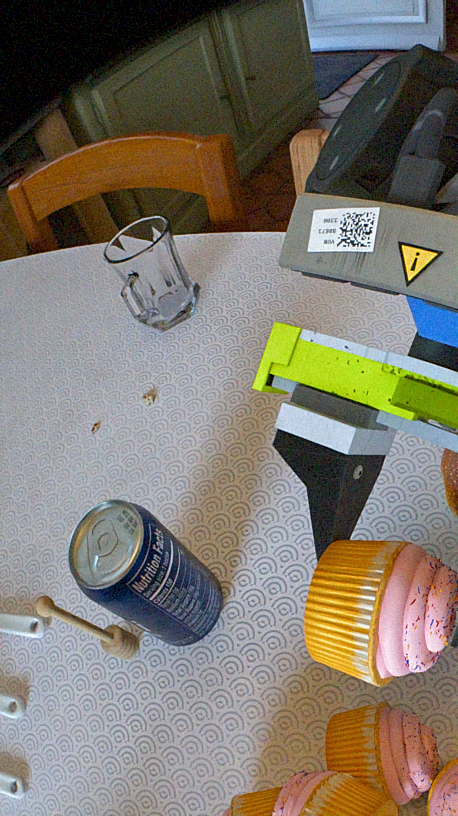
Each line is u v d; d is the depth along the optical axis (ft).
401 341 1.482
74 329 1.548
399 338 1.485
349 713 1.097
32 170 2.636
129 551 0.914
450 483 1.277
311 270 0.473
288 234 0.461
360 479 0.808
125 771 1.191
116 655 1.214
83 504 1.364
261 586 1.303
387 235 0.436
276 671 1.254
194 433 1.412
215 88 3.812
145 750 1.205
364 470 0.807
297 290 1.544
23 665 1.250
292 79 4.919
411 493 1.361
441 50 6.481
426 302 0.475
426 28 6.006
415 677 1.253
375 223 0.432
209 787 1.187
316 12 5.706
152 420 1.428
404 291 0.457
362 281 0.464
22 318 1.591
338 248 0.453
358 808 0.896
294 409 0.743
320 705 1.236
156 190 4.020
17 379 1.503
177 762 1.200
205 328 1.513
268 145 5.364
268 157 5.458
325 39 6.336
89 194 1.678
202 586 1.153
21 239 2.872
